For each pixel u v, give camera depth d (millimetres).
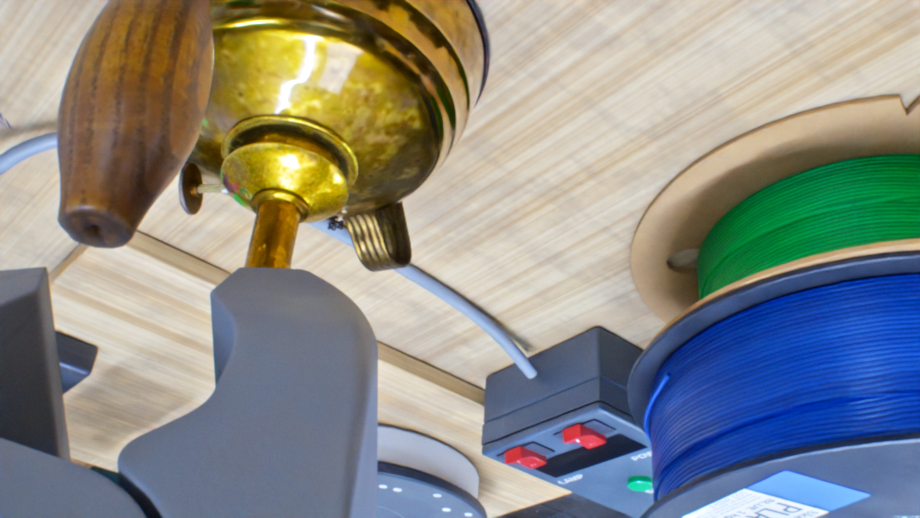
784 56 338
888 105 351
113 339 518
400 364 528
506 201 417
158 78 176
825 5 319
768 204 386
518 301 483
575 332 505
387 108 305
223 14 289
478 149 390
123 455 97
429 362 542
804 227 371
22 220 452
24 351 144
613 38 337
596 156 389
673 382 369
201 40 189
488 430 528
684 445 349
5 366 139
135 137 171
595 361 486
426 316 501
